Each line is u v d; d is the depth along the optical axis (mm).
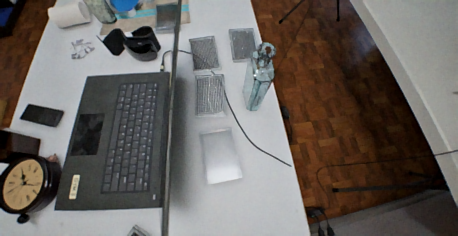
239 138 409
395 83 1365
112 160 364
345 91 1317
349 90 1322
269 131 418
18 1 1511
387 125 1222
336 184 1061
